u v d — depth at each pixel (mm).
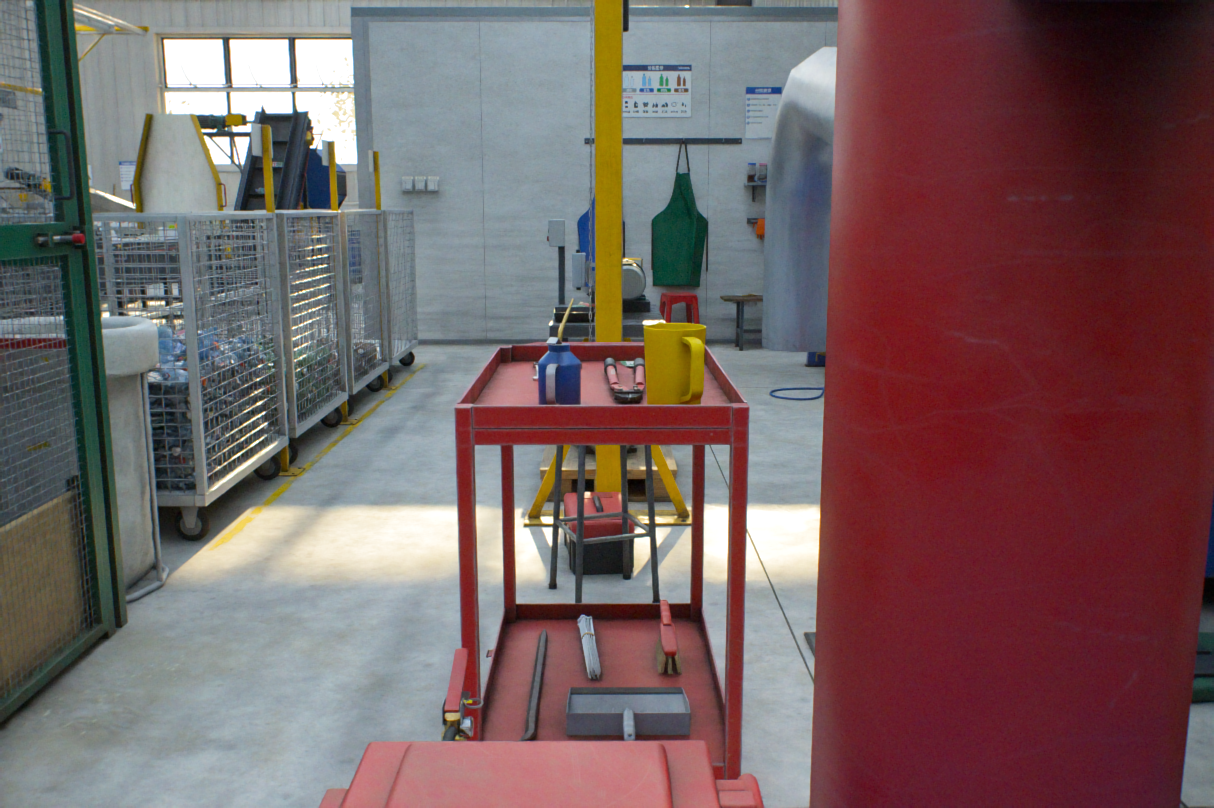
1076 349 100
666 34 8825
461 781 1065
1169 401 103
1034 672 106
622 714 2112
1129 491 103
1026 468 103
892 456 110
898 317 108
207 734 2437
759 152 9003
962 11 99
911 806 114
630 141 8973
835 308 118
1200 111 98
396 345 7698
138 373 3189
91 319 2890
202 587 3374
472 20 8796
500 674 2396
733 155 9006
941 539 107
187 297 3618
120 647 2917
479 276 9181
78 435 2831
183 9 15812
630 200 9070
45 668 2644
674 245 9100
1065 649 105
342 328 5735
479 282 9190
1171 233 99
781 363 8111
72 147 2807
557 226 6042
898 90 104
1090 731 107
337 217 5628
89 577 2903
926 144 103
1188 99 97
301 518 4115
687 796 1083
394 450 5252
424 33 8815
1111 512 103
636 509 4232
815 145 225
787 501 4344
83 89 16010
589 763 1099
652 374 1901
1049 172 98
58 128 2694
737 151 9000
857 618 116
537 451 5228
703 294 9218
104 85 16007
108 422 2971
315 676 2736
